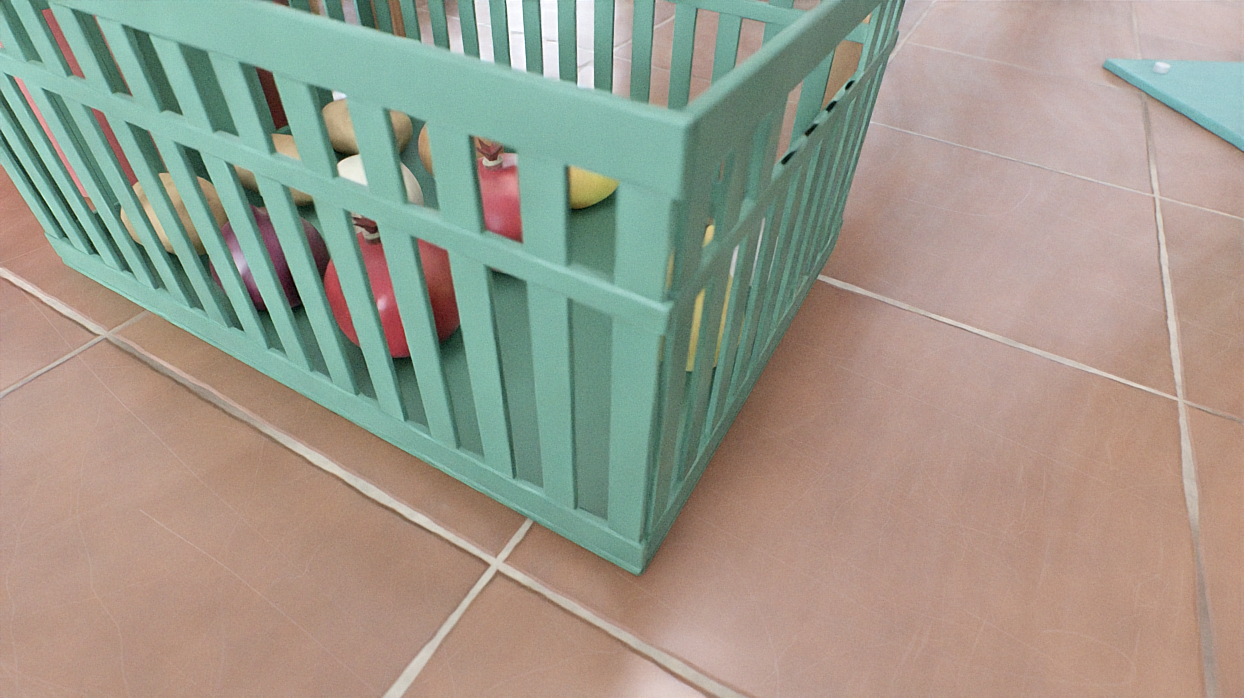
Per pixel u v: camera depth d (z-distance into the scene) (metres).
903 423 0.418
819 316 0.492
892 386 0.442
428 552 0.334
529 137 0.195
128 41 0.270
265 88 0.635
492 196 0.448
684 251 0.205
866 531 0.358
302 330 0.438
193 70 0.263
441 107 0.205
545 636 0.306
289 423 0.390
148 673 0.283
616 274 0.212
